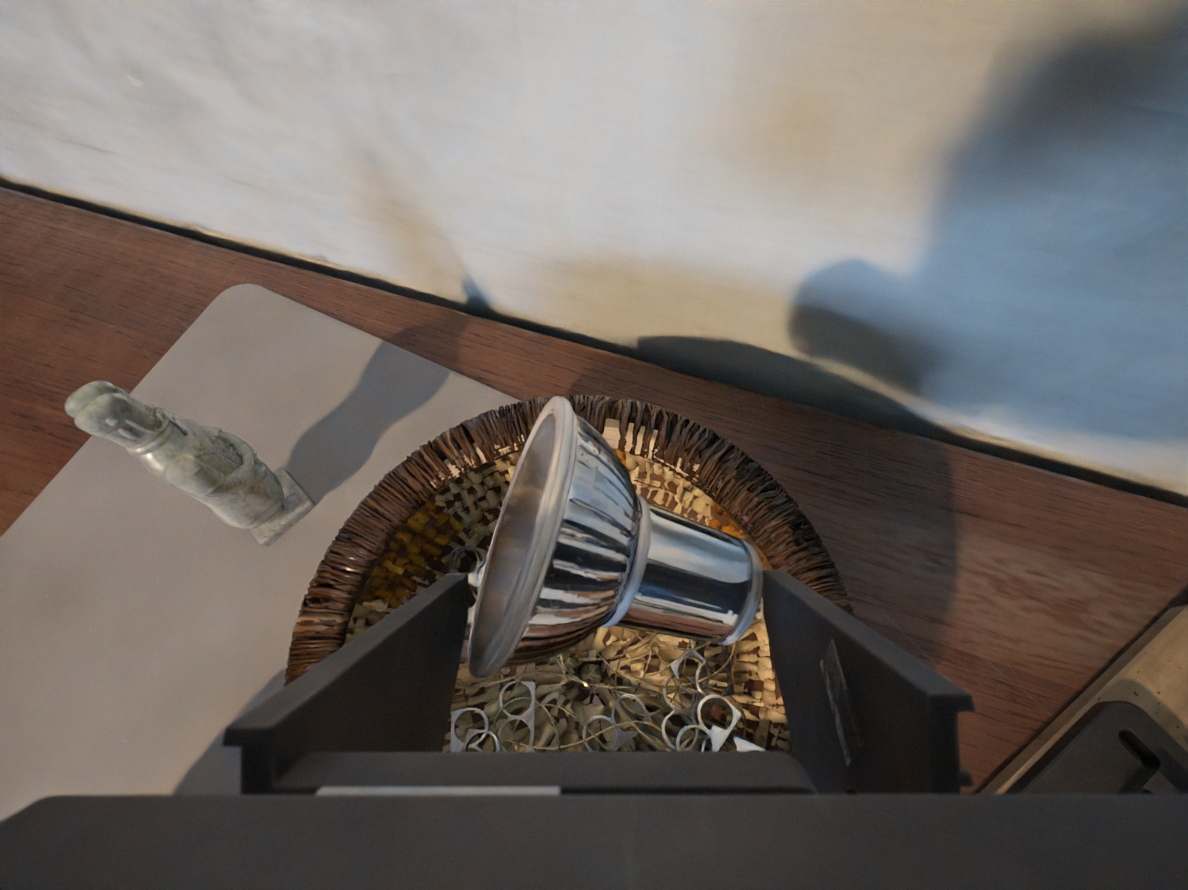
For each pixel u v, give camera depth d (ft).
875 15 0.562
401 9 0.727
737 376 1.173
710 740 0.830
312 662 0.695
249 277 1.309
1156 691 0.831
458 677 0.897
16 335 1.286
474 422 0.816
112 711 0.950
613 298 1.090
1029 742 0.856
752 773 0.198
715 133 0.727
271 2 0.783
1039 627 0.916
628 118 0.751
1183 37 0.500
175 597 1.019
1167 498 1.046
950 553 0.970
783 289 0.920
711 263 0.925
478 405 1.131
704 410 1.104
